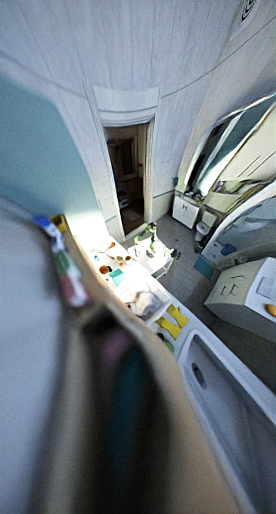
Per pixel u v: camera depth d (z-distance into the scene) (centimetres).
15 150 53.2
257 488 71.8
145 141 134.4
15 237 36.4
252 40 139.8
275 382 97.1
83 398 21.1
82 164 65.3
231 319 122.9
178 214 265.2
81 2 78.9
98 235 132.6
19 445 17.9
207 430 62.5
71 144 59.4
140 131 226.7
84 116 84.7
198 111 161.9
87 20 80.5
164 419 19.8
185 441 22.7
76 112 82.3
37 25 72.8
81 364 22.3
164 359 25.9
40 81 74.5
